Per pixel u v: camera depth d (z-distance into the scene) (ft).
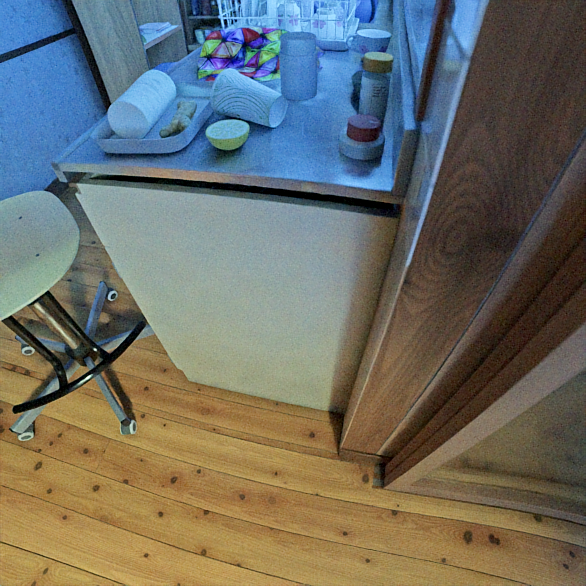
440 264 1.107
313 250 1.754
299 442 3.240
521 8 0.566
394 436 2.487
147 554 2.610
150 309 2.621
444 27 0.893
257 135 1.752
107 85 5.604
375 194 1.422
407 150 1.240
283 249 1.796
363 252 1.688
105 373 3.708
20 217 2.659
